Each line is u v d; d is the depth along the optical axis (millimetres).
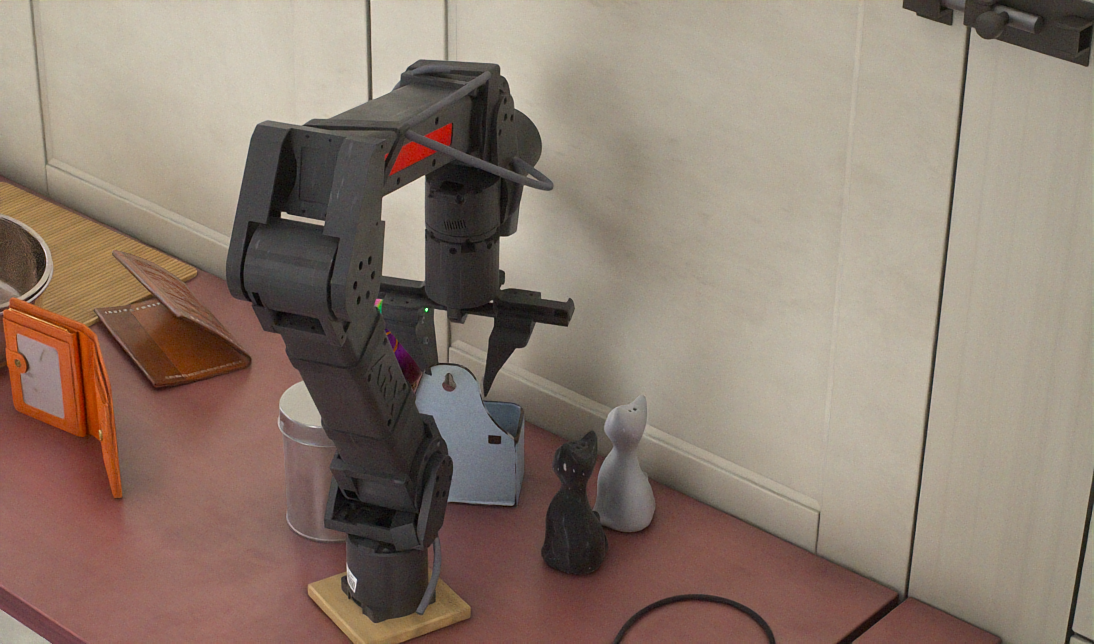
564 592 1705
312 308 1405
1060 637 1621
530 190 1835
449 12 1818
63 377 1869
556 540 1719
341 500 1659
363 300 1420
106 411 1765
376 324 1488
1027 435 1574
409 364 1845
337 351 1457
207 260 2166
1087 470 1549
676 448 1825
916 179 1558
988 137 1503
